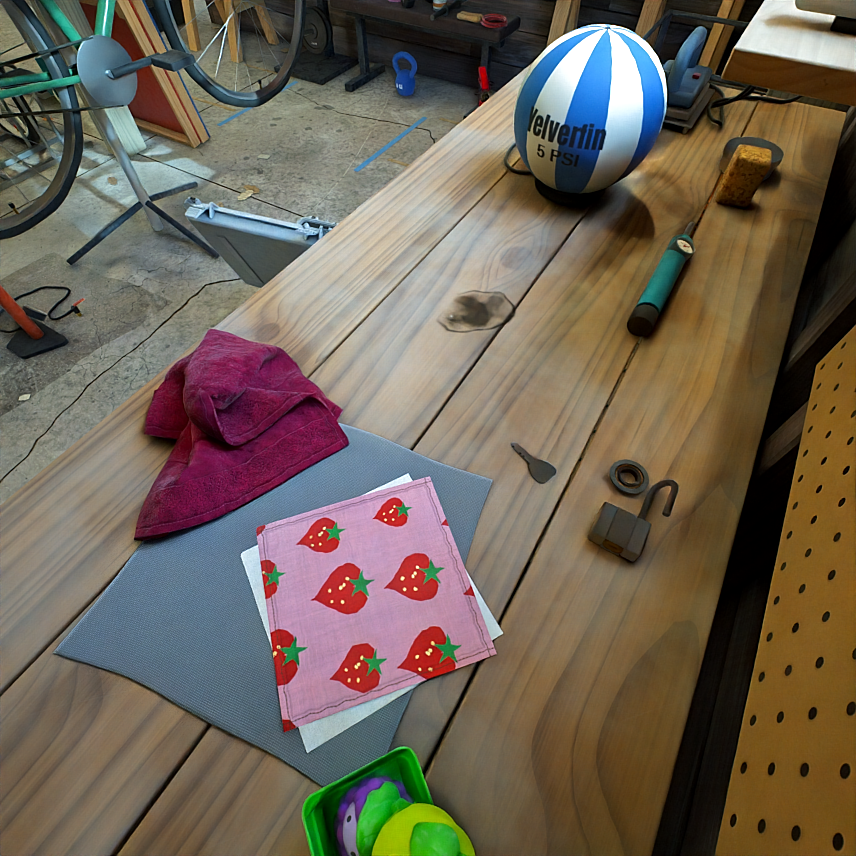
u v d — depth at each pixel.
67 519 0.460
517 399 0.539
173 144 2.684
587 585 0.423
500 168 0.815
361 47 2.981
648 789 0.343
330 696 0.374
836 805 0.190
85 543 0.447
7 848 0.326
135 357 1.790
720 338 0.591
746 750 0.262
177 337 1.848
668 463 0.492
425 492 0.472
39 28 1.275
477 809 0.337
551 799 0.340
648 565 0.433
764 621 0.308
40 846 0.326
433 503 0.465
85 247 2.064
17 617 0.410
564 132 0.628
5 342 1.836
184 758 0.357
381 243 0.700
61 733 0.363
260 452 0.488
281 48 3.458
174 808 0.338
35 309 1.806
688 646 0.395
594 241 0.701
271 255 1.464
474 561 0.436
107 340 1.841
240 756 0.355
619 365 0.567
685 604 0.414
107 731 0.363
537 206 0.751
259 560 0.435
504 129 0.892
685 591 0.420
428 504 0.464
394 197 0.767
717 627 0.669
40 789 0.344
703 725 0.577
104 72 1.416
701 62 2.015
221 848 0.326
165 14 1.514
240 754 0.355
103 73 1.415
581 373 0.560
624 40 0.600
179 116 2.515
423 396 0.542
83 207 2.341
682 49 0.816
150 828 0.332
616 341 0.589
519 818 0.334
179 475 0.460
